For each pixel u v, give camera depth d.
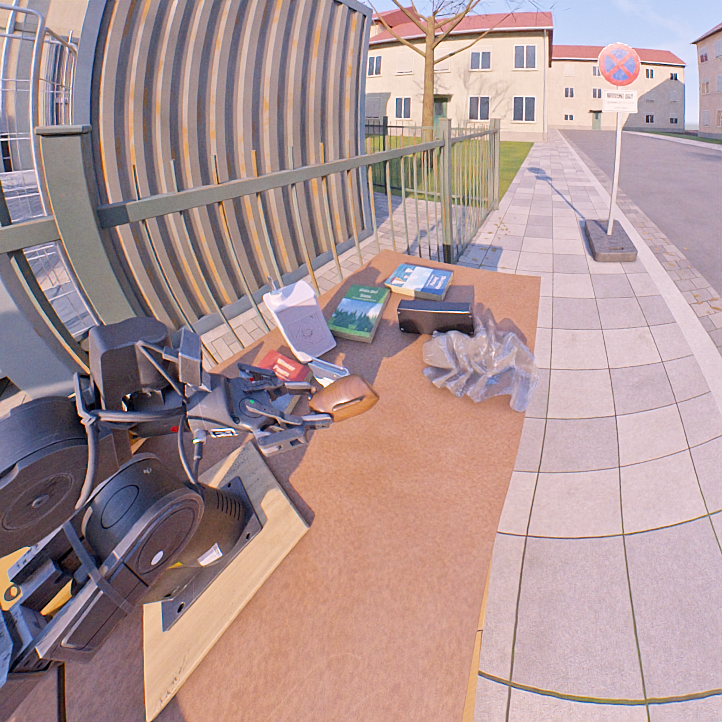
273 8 1.046
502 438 0.172
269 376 0.092
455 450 0.138
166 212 0.122
